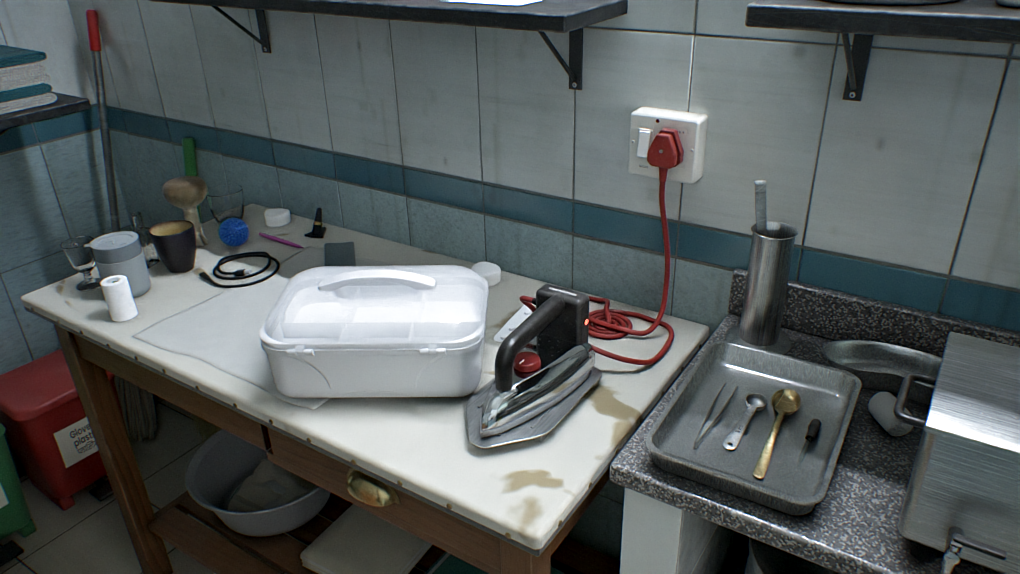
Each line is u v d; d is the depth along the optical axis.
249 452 1.918
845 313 1.155
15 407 1.915
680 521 0.959
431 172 1.539
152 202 2.184
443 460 1.020
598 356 1.237
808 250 1.170
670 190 1.257
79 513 2.070
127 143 2.129
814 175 1.120
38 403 1.927
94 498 2.121
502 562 1.003
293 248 1.651
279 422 1.118
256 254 1.614
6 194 1.993
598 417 1.094
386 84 1.507
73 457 2.036
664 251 1.250
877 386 1.062
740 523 0.868
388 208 1.650
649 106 1.217
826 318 1.175
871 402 1.001
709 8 1.103
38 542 1.980
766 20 0.840
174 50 1.838
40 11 1.958
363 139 1.606
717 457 0.949
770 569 1.051
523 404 1.044
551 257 1.456
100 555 1.935
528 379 1.059
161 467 2.230
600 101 1.262
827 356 1.086
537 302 1.144
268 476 1.841
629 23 1.179
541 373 1.073
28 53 1.655
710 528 1.130
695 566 1.104
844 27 0.800
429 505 1.054
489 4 1.127
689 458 0.949
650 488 0.923
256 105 1.753
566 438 1.054
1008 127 0.960
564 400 1.102
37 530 2.018
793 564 1.058
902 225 1.079
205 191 1.626
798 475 0.916
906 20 0.767
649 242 1.321
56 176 2.089
